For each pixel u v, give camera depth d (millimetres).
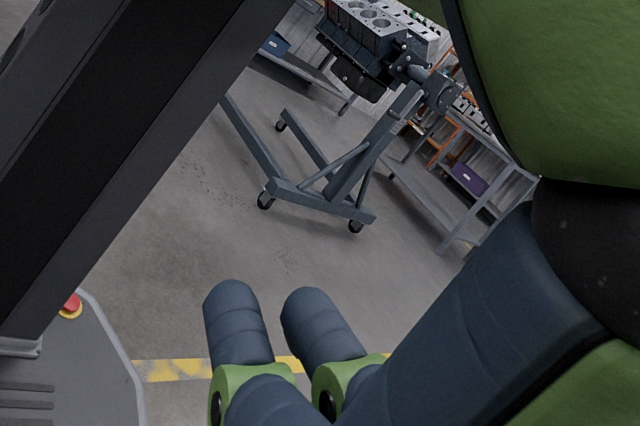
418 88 2202
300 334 108
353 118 5613
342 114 5188
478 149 6161
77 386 674
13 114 532
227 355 100
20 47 526
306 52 5530
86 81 548
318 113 4585
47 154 566
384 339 1843
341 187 2253
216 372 98
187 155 2085
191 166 2023
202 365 1181
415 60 2318
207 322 110
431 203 3563
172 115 609
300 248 2030
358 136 4893
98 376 705
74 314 764
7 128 536
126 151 604
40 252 616
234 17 585
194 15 566
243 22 594
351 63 2445
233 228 1819
